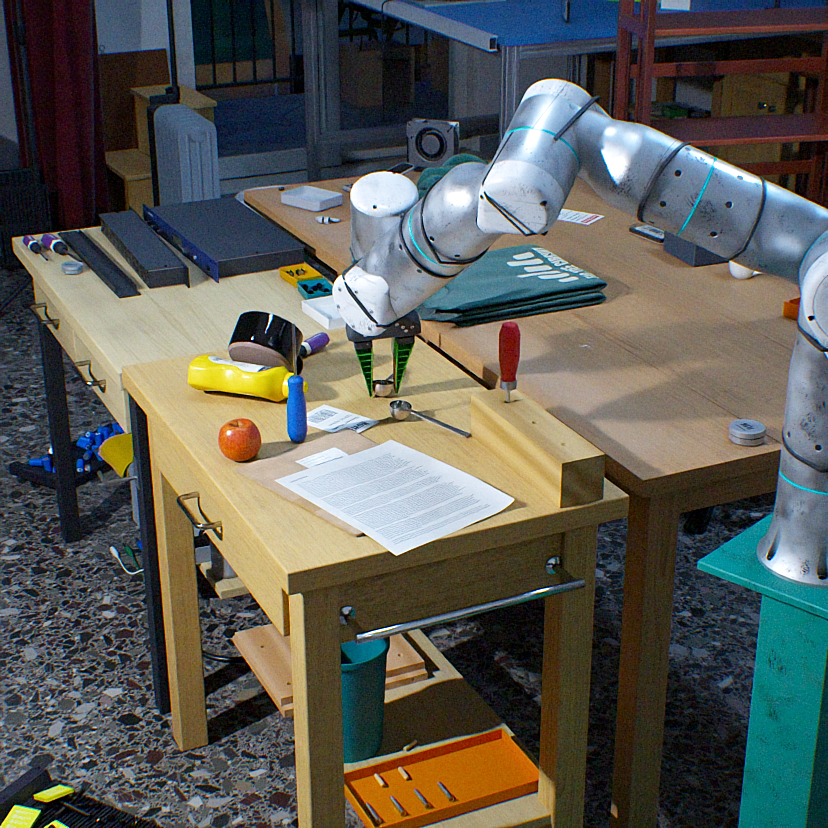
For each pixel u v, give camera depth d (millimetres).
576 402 2458
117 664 3199
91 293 3071
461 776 2519
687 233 1853
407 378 2605
